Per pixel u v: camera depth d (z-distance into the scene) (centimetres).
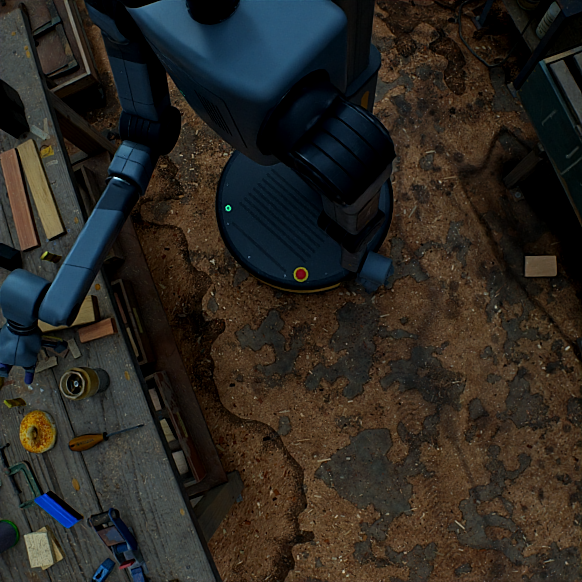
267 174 169.2
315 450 184.7
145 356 166.9
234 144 85.4
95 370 109.0
